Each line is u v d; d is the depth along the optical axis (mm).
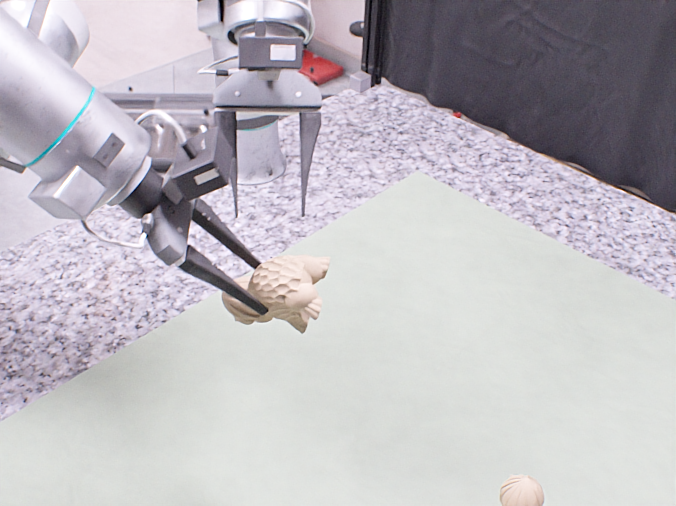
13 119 719
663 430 1239
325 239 1575
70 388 1262
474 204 1684
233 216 1624
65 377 1281
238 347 1342
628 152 1708
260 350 1339
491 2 1774
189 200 797
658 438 1227
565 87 1738
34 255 1509
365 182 1735
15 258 1501
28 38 726
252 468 1159
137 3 4401
